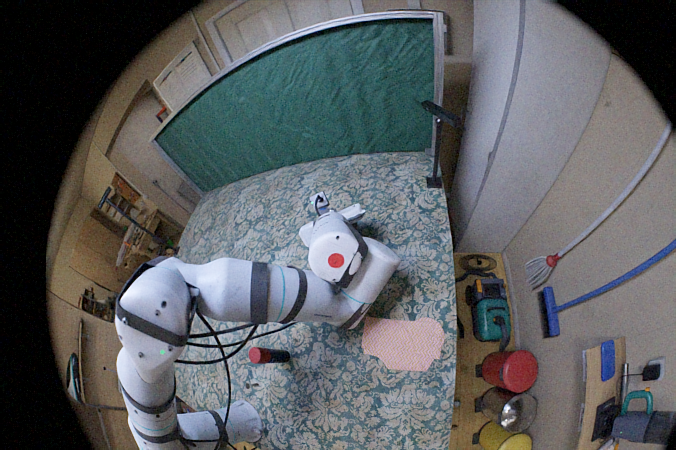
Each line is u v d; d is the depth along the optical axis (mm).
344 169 817
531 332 1034
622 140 186
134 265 1885
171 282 152
